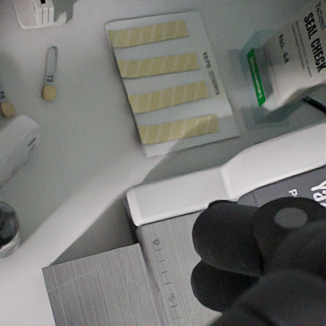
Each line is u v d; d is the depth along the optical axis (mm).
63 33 468
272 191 371
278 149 370
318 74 438
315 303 58
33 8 450
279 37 477
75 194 440
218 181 417
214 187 416
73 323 372
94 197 445
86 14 479
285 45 471
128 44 480
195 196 411
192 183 413
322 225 74
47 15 447
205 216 127
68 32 470
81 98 460
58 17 465
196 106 490
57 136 446
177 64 492
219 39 519
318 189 358
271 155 372
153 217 402
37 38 460
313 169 364
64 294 374
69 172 443
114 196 451
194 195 411
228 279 142
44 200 431
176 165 475
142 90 476
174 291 400
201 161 484
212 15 522
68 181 441
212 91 499
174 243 408
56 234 428
